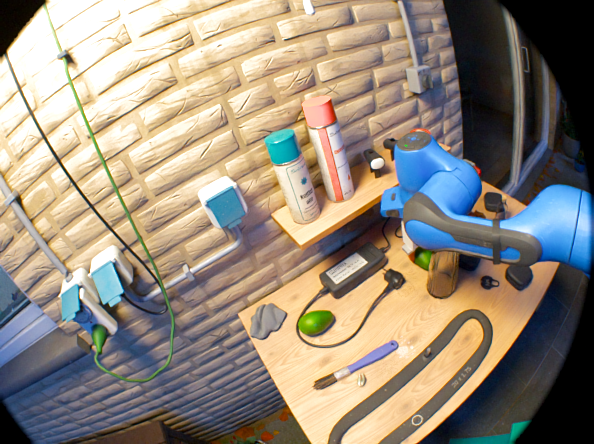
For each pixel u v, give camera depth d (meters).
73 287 0.513
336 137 0.568
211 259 0.680
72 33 0.336
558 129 1.813
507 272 0.544
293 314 0.739
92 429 0.844
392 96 0.707
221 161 0.608
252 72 0.537
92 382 0.728
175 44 0.445
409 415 0.442
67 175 0.424
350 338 0.627
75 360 0.618
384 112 0.722
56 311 0.576
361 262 0.734
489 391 0.936
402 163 0.473
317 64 0.583
